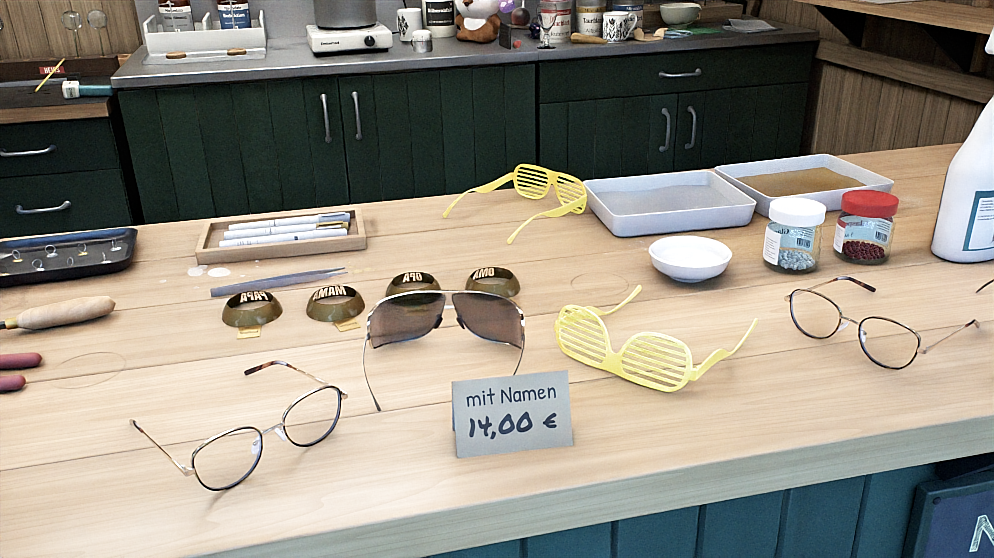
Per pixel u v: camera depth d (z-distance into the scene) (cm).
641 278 93.1
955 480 92.5
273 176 256.3
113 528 57.7
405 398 71.8
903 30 248.0
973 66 219.4
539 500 60.2
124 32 289.1
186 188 251.6
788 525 90.5
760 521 89.4
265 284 92.8
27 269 98.7
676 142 283.8
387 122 257.9
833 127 285.1
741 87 282.0
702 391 71.6
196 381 75.3
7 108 228.6
